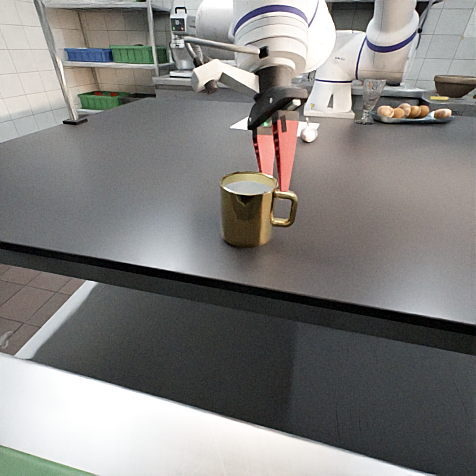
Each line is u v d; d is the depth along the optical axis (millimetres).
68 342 975
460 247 412
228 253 390
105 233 426
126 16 2490
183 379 874
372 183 602
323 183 597
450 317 304
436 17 2014
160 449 183
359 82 1988
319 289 336
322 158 732
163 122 1035
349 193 558
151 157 714
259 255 388
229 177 403
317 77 1157
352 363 928
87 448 182
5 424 193
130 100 2507
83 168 644
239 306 382
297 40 333
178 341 986
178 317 1072
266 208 367
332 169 667
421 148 823
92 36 2655
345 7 2102
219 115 1157
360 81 2061
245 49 317
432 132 985
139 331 1017
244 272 358
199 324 1047
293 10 322
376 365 924
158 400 208
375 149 806
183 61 2157
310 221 466
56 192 539
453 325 302
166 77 2217
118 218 463
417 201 535
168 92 2222
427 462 709
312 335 1015
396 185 596
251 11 326
